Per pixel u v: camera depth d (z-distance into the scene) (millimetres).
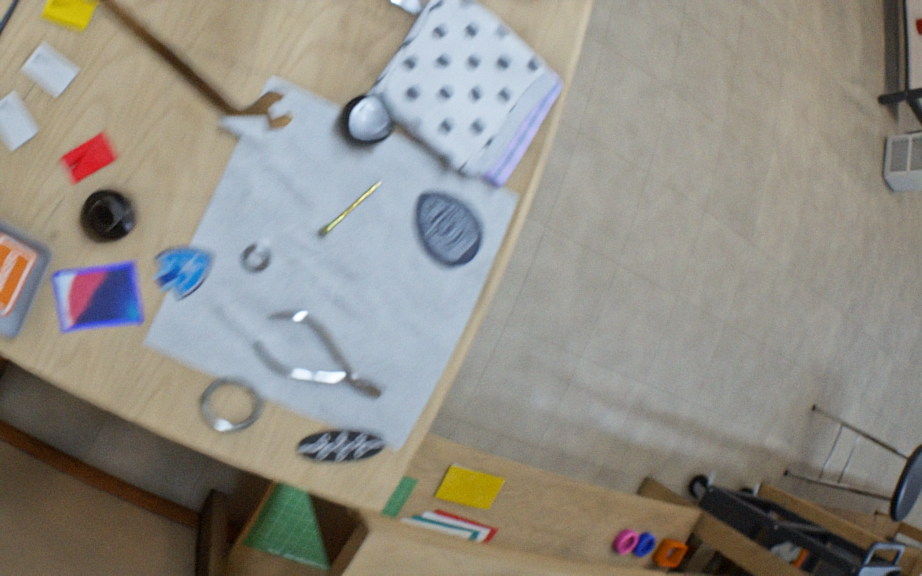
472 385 1369
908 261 1381
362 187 509
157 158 511
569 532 1046
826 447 1323
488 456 1065
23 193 508
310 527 1053
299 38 519
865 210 1401
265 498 1060
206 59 518
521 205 508
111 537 1089
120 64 517
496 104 483
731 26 1450
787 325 1371
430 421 493
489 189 508
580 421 1358
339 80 517
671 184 1410
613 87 1431
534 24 522
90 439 1358
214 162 511
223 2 522
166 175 510
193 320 499
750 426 1344
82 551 995
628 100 1428
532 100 491
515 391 1367
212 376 496
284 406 494
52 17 518
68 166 507
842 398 1339
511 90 483
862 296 1373
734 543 865
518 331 1380
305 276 503
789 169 1414
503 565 478
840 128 1427
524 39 520
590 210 1404
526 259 1394
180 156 511
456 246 503
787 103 1432
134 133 513
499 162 496
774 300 1379
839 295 1376
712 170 1413
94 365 497
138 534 1144
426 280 502
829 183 1410
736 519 1189
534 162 511
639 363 1369
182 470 1353
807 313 1373
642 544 1009
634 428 1353
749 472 1328
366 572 480
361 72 517
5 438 1278
